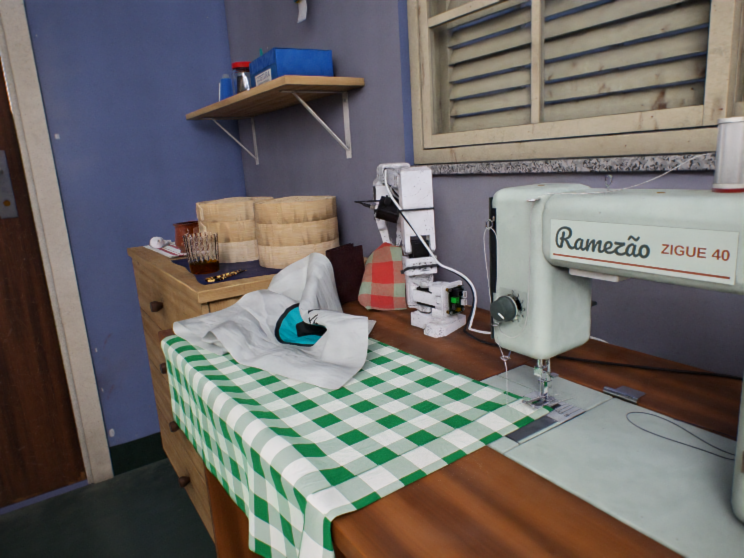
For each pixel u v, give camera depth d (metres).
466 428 0.536
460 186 1.005
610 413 0.553
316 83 1.142
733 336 0.648
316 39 1.354
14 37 1.512
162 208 1.814
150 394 1.884
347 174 1.341
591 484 0.440
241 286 1.095
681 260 0.381
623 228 0.414
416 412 0.580
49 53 1.573
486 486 0.446
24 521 1.639
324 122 1.393
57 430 1.757
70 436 1.781
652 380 0.623
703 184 0.647
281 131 1.623
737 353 0.648
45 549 1.509
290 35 1.467
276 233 1.202
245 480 0.600
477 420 0.550
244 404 0.607
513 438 0.517
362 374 0.692
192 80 1.807
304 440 0.528
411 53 1.090
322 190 1.467
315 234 1.212
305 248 1.208
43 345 1.698
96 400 1.777
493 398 0.601
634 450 0.484
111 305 1.769
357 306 1.017
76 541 1.534
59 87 1.599
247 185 1.945
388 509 0.424
